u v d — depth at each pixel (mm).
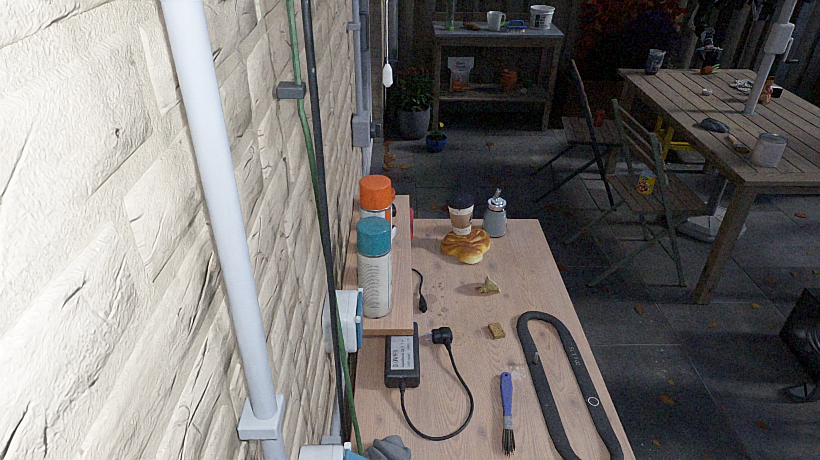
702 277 2695
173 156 287
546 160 4115
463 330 1334
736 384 2311
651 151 2499
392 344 1229
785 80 4862
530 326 1351
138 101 245
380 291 1016
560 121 4623
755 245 3197
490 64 4719
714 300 2772
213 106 268
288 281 590
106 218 224
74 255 202
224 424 369
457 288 1470
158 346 273
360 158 1708
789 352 2475
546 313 1373
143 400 257
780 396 2263
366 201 1027
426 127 4355
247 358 362
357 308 867
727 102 3101
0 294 165
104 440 221
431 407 1139
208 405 339
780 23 2702
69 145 196
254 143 443
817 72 4829
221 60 361
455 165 4015
